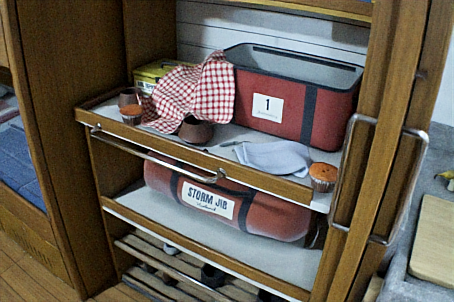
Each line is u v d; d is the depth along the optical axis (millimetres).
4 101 2327
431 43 464
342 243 697
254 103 1106
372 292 650
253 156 1015
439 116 1014
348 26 1177
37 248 1588
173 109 1206
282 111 1068
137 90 1282
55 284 1649
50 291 1608
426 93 498
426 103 504
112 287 1672
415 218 783
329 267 741
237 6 1361
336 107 979
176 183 1339
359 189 627
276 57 1288
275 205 1176
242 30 1392
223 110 1136
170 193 1410
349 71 1172
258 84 1069
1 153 1793
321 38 1245
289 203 1164
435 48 464
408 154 553
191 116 1097
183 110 1184
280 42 1333
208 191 1282
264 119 1118
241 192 1195
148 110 1258
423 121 518
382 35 498
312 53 1288
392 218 615
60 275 1573
